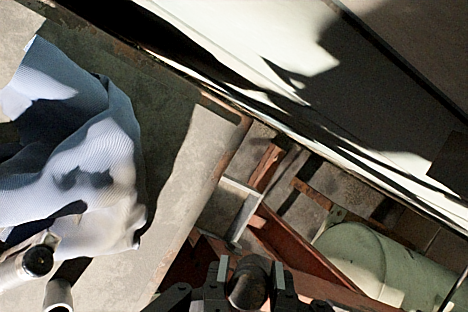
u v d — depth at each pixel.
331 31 0.136
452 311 1.202
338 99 0.248
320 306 0.237
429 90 0.145
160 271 0.415
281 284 0.259
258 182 1.513
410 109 0.176
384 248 1.130
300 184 1.573
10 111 0.301
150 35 0.578
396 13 0.096
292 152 1.587
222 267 0.271
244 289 0.266
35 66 0.279
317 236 1.385
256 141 1.510
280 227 1.360
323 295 0.645
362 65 0.153
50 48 0.287
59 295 0.346
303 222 1.714
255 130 1.495
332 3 0.120
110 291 0.396
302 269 1.205
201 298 0.243
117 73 0.338
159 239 0.400
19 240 0.332
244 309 0.266
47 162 0.275
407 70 0.139
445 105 0.151
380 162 0.496
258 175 1.507
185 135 0.378
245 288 0.266
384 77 0.152
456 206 0.498
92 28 0.325
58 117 0.310
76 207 0.302
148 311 0.218
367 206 1.831
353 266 1.121
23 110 0.305
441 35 0.094
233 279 0.267
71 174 0.291
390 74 0.145
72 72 0.293
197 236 0.725
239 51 0.280
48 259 0.291
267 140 1.527
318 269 1.157
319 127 0.498
